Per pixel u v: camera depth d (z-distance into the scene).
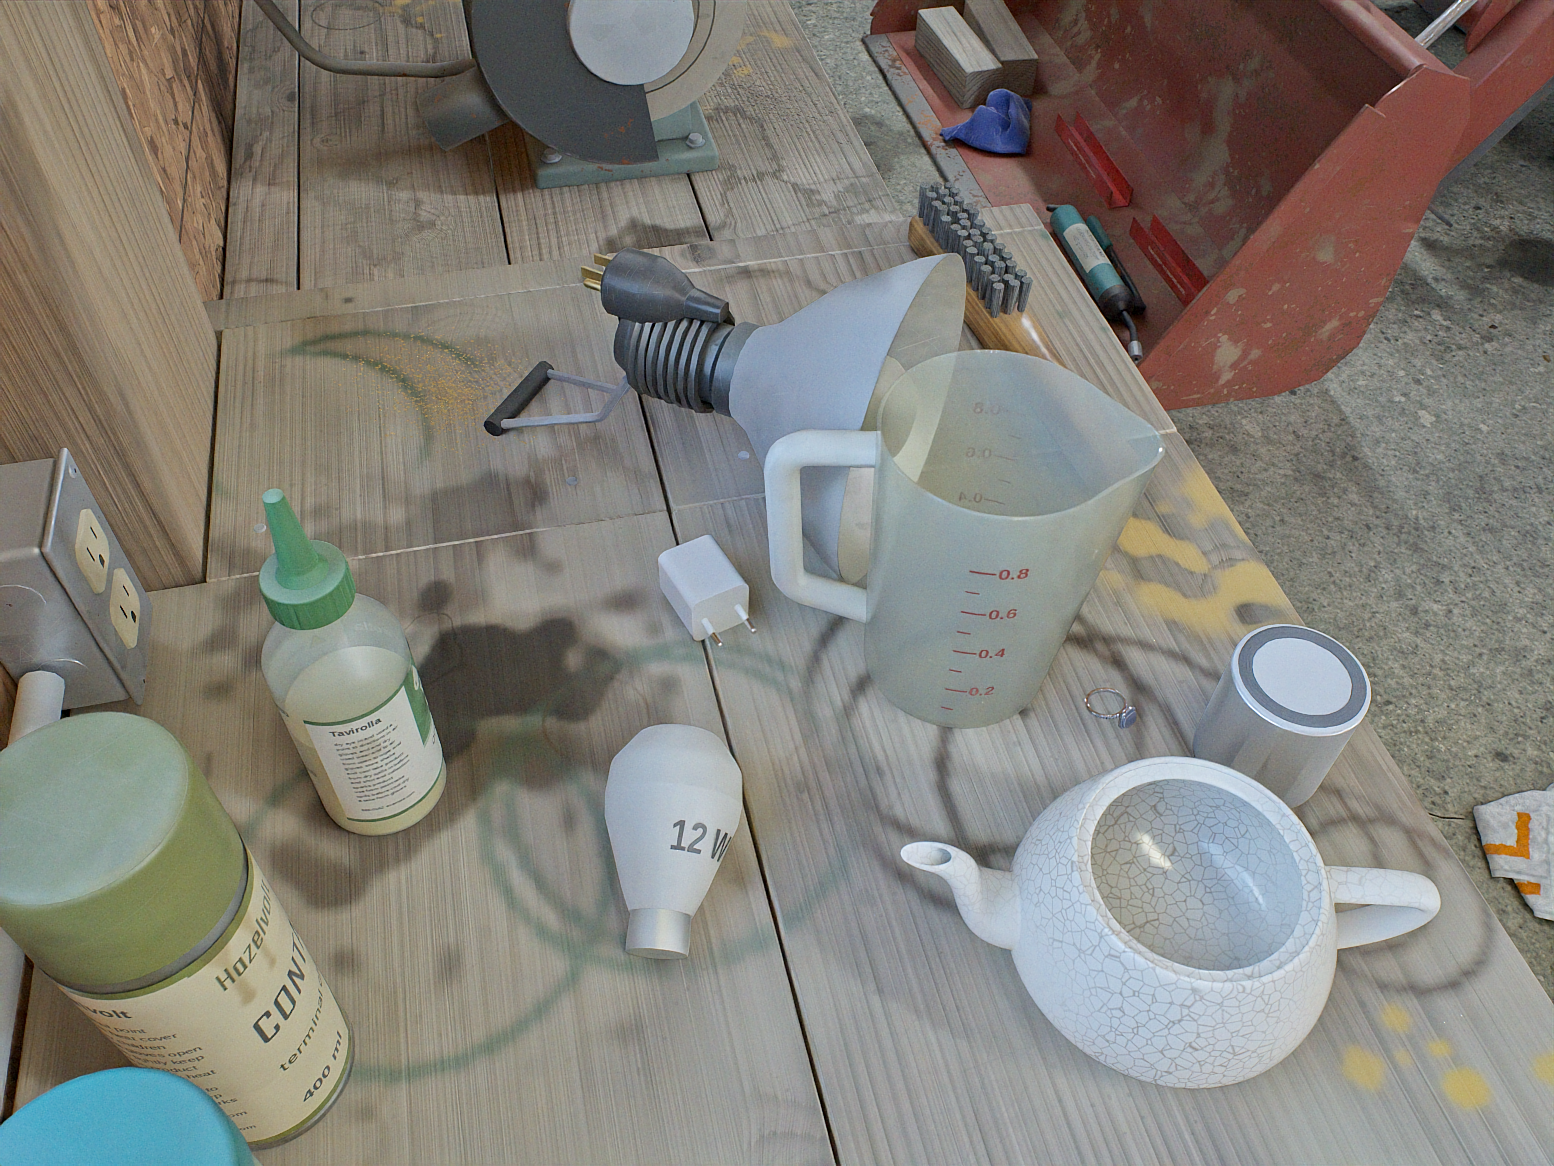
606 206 1.203
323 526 0.694
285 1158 0.481
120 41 0.924
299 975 0.444
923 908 0.554
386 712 0.512
